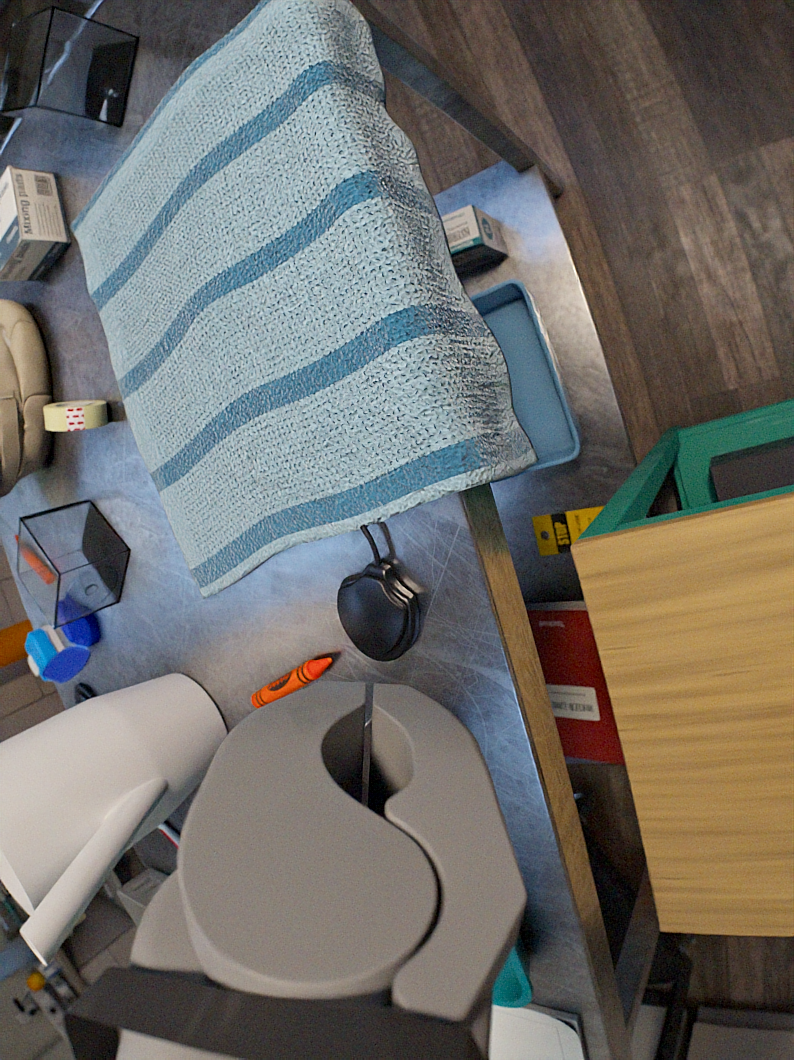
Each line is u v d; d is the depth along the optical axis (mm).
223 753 118
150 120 346
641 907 656
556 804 338
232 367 362
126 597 520
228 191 327
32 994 1897
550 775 338
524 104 997
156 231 370
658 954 1124
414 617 333
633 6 828
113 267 406
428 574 328
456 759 124
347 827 98
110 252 404
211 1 298
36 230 407
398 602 329
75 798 346
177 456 415
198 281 359
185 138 335
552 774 340
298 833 95
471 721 340
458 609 324
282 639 410
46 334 492
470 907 80
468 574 314
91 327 446
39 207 410
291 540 371
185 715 453
